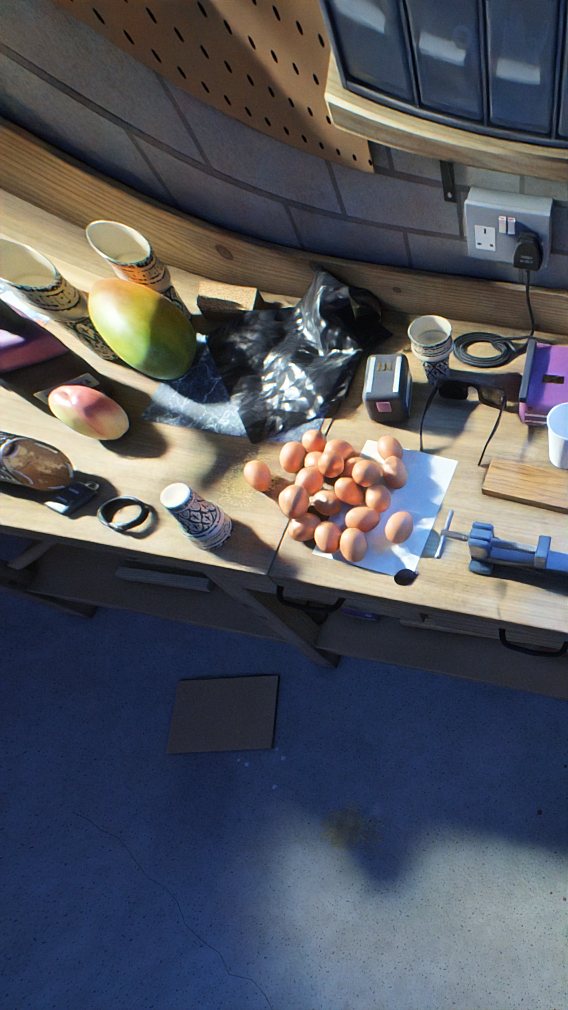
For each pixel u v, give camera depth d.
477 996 1.414
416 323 0.942
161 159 1.013
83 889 1.521
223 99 0.892
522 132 0.682
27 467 0.890
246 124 0.901
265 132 0.897
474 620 0.875
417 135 0.694
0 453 0.866
